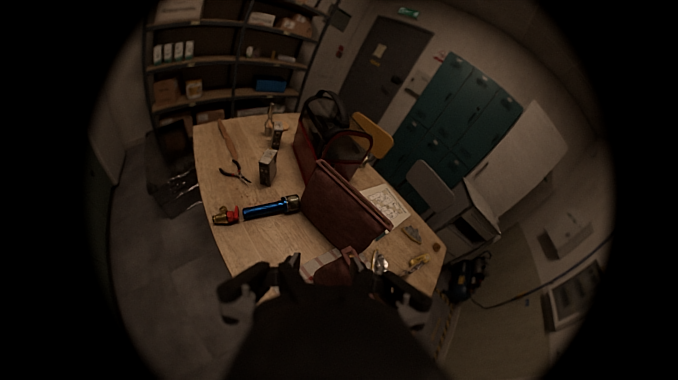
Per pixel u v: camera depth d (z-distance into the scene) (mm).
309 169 463
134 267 275
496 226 835
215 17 501
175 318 320
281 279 97
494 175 1064
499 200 1080
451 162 1322
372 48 1741
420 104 1320
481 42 835
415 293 85
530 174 788
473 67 826
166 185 509
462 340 728
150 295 279
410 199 1774
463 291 1052
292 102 2154
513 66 720
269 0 668
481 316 792
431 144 1403
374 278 120
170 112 726
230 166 401
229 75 1117
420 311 72
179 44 367
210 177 343
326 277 244
